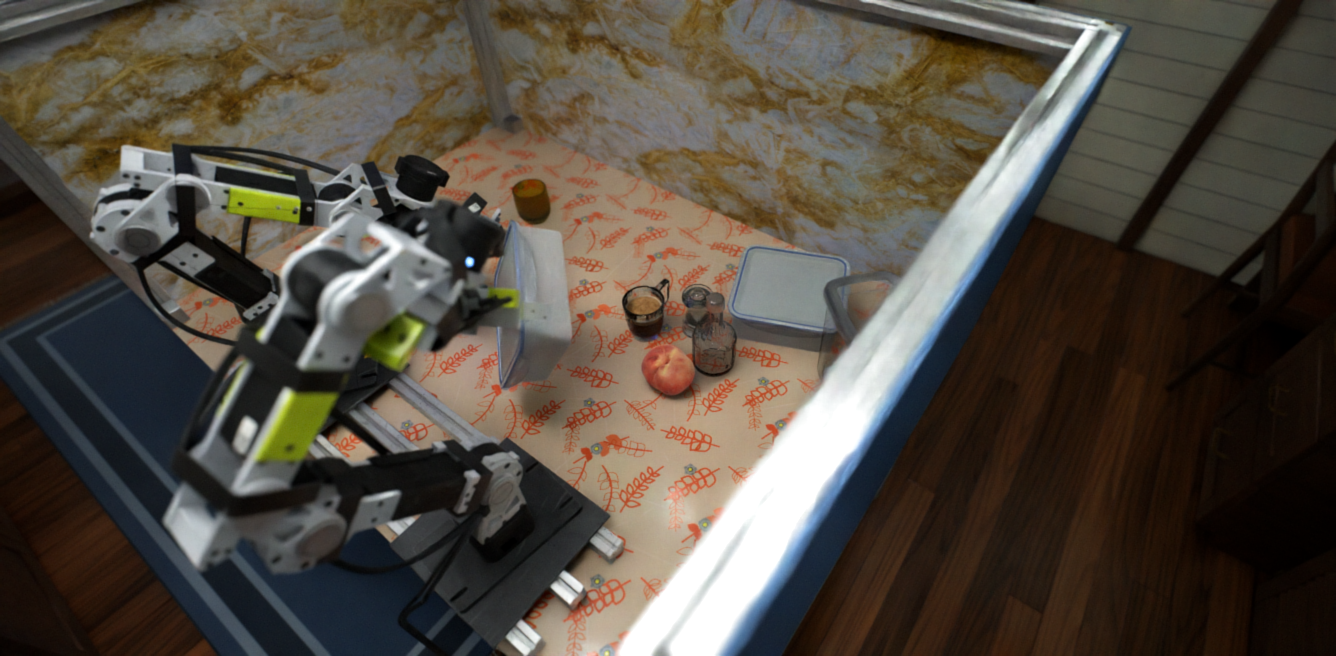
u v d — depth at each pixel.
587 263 1.310
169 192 0.738
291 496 0.497
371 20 1.311
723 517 0.329
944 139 0.983
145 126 1.083
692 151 1.348
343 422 0.596
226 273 0.841
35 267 2.437
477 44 1.527
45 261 2.462
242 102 1.187
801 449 0.360
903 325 0.434
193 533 0.482
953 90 0.927
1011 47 0.844
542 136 1.663
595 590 0.847
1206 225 2.228
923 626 1.479
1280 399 1.483
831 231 1.247
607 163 1.561
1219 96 1.991
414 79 1.450
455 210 0.531
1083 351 2.054
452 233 0.524
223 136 1.187
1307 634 1.225
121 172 0.708
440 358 1.137
